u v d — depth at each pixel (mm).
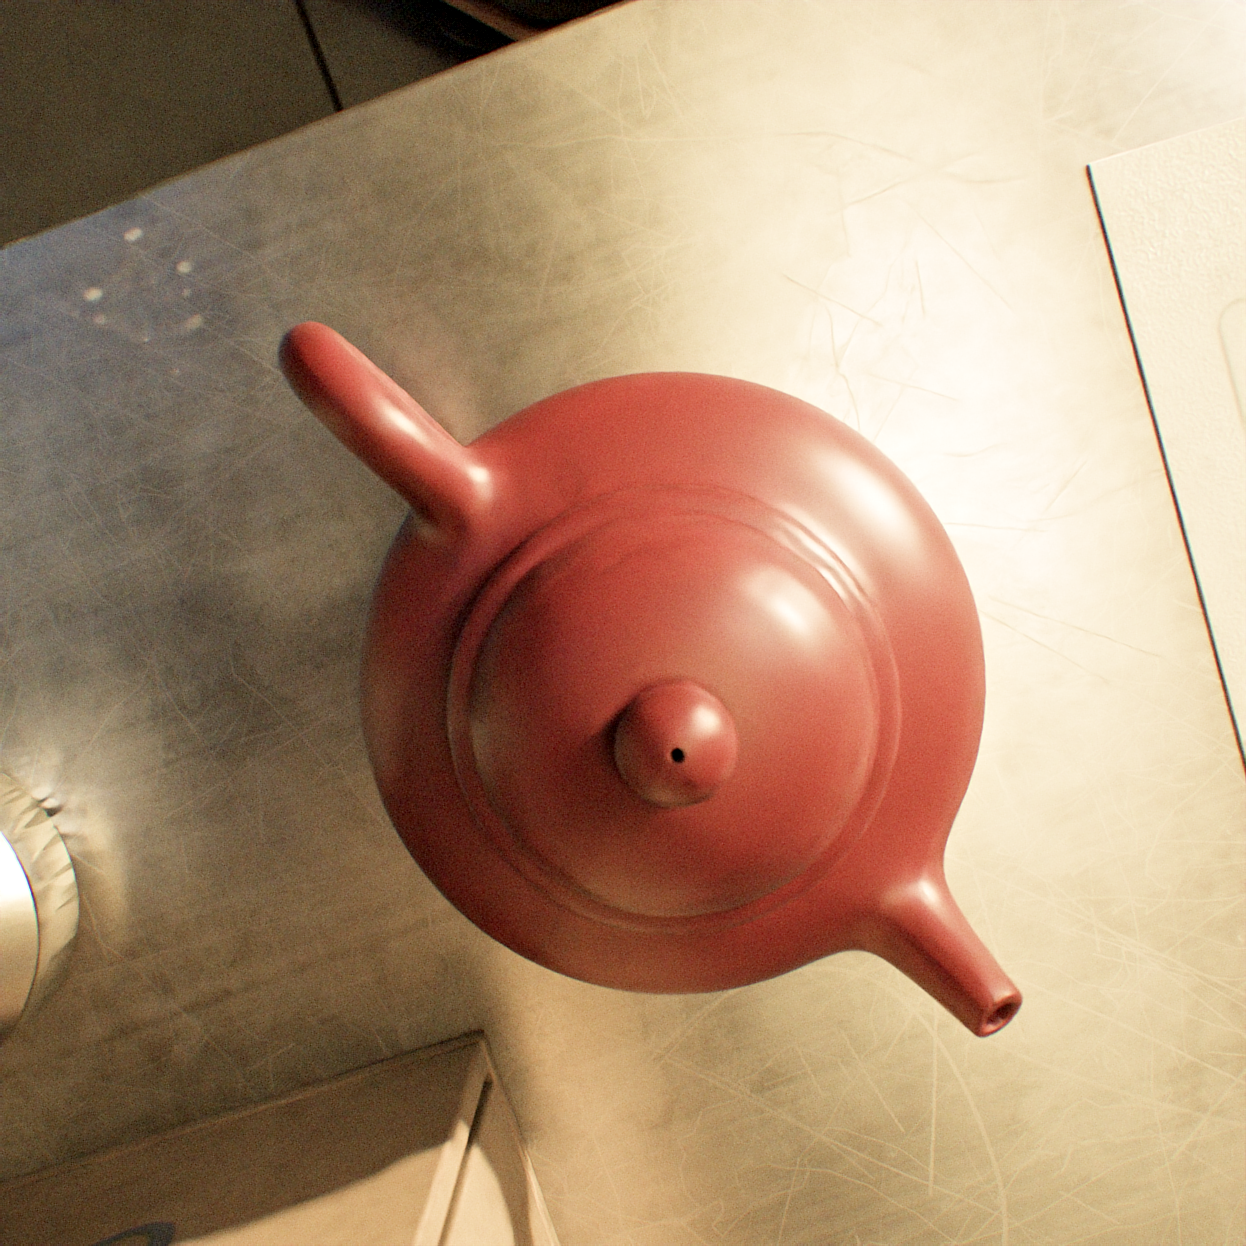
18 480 249
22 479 249
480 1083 239
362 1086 246
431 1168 203
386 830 253
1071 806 249
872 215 242
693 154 242
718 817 175
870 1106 255
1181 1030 252
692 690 165
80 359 247
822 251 242
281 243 245
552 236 243
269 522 249
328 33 1120
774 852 179
